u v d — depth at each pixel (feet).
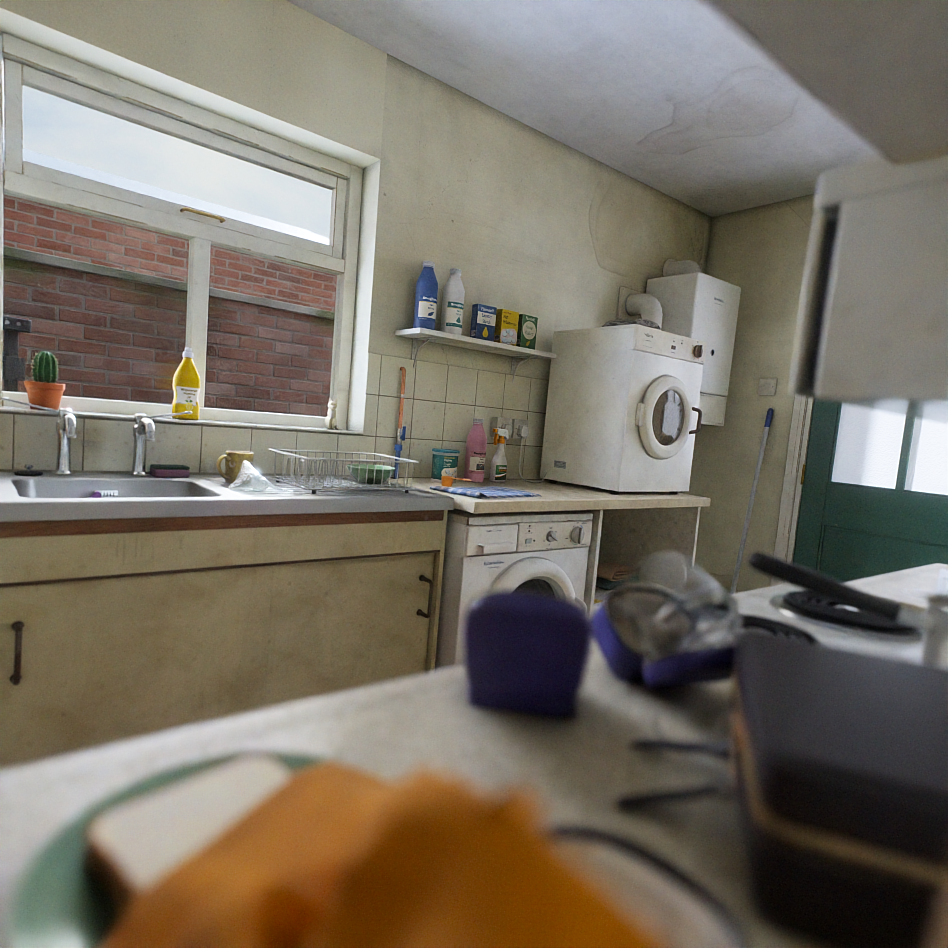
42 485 5.392
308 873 0.938
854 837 0.992
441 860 0.632
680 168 9.656
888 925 0.980
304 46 6.707
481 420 8.232
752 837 1.084
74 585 4.553
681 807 1.351
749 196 10.532
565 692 1.606
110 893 0.976
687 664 1.683
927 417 2.574
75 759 1.348
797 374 2.131
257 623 5.426
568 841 1.021
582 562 7.639
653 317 9.901
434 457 7.850
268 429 6.918
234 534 5.194
